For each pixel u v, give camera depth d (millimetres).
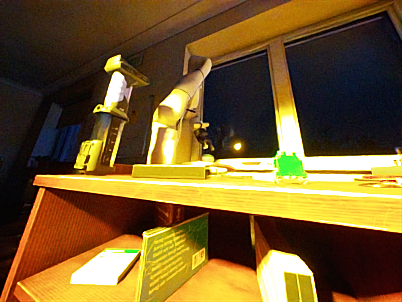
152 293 168
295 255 129
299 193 85
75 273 211
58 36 1133
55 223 248
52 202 247
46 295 185
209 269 240
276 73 811
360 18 730
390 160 524
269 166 496
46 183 224
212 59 1058
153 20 1000
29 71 1543
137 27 1051
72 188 189
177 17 973
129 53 1244
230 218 497
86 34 1112
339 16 753
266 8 752
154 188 132
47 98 1906
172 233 203
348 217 74
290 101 735
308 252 299
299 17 774
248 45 949
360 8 720
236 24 817
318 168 436
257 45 923
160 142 422
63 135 1812
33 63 1426
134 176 209
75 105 1710
